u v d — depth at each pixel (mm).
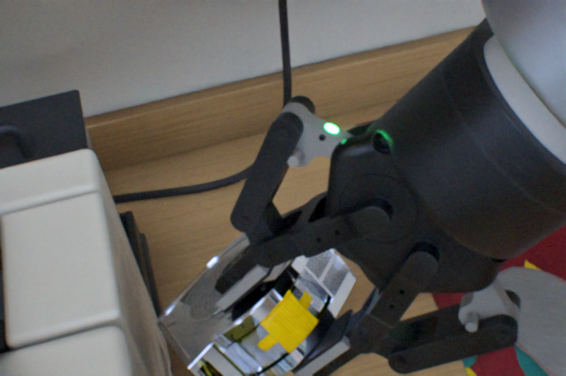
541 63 224
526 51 227
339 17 664
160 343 516
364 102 726
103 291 343
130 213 606
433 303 595
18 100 635
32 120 479
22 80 621
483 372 556
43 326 334
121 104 669
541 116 245
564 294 590
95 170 392
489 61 259
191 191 674
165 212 667
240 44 656
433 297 599
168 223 660
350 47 694
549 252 618
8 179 389
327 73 685
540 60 225
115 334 330
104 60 629
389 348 340
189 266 630
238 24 639
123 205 675
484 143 250
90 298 341
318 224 309
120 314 339
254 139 716
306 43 676
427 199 266
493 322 313
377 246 311
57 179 387
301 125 300
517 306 322
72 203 376
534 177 248
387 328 329
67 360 323
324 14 657
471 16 706
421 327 347
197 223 658
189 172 695
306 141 306
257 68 682
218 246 641
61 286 346
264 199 316
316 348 356
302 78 681
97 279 347
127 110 664
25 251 360
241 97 678
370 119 723
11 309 340
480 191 256
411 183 268
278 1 596
